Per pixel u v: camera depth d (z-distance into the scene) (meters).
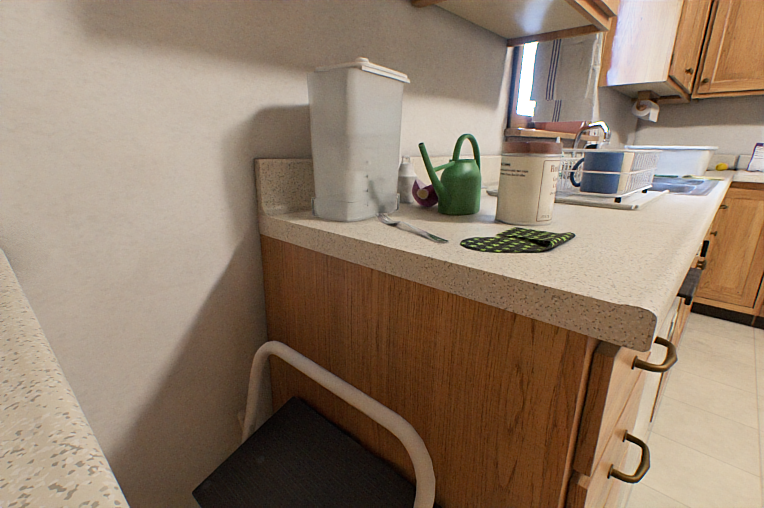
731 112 2.617
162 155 0.591
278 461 0.636
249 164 0.698
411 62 0.962
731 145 2.648
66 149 0.507
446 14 1.025
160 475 0.692
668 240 0.574
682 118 2.794
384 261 0.521
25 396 0.199
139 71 0.548
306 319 0.685
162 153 0.590
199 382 0.711
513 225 0.665
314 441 0.653
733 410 1.602
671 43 1.842
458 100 1.146
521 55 1.353
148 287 0.614
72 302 0.545
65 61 0.489
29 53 0.465
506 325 0.415
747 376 1.846
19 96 0.466
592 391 0.393
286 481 0.604
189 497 0.744
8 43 0.451
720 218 2.316
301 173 0.760
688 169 1.936
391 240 0.544
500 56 1.274
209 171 0.648
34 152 0.485
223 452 0.781
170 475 0.706
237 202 0.696
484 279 0.421
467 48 1.127
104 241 0.558
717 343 2.154
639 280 0.396
